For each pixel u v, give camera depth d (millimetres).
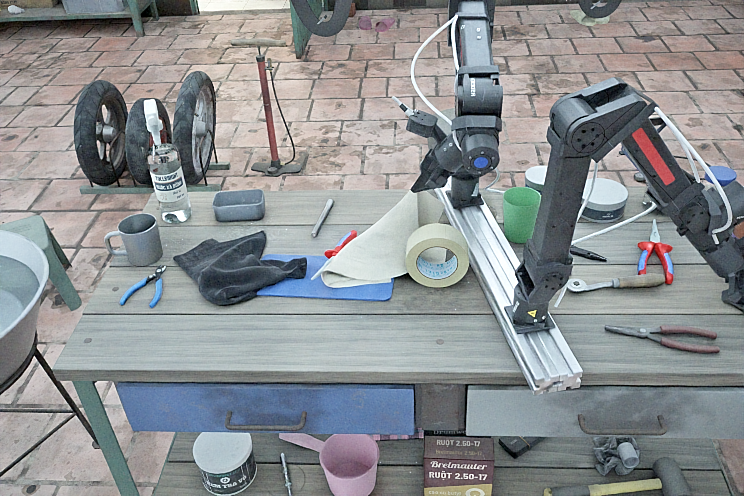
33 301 1569
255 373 1243
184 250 1540
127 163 3096
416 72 4141
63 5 4841
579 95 1055
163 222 1634
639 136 1033
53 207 3123
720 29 4461
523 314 1214
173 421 1344
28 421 2136
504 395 1251
